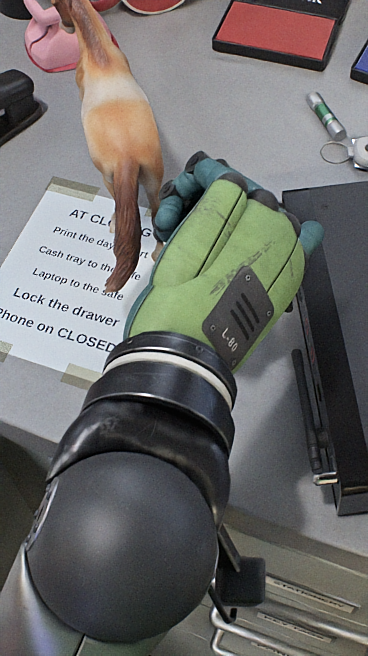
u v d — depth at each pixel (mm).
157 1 786
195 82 741
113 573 276
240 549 594
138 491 289
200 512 299
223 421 331
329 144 693
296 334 594
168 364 333
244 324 373
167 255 364
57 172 687
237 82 739
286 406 563
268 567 605
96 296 617
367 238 574
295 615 561
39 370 586
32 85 693
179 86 738
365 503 501
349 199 594
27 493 792
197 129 708
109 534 279
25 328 604
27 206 668
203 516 300
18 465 720
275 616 724
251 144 696
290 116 713
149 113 550
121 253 562
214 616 691
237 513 529
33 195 674
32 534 303
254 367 581
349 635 551
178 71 750
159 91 736
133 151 538
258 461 543
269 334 595
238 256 371
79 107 729
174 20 792
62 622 308
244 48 748
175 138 703
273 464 541
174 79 744
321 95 726
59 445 322
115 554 277
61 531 284
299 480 534
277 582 621
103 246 642
